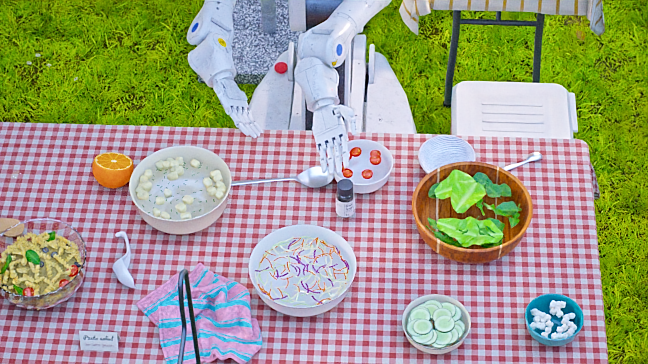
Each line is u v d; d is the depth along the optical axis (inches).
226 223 132.36
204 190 134.26
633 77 187.15
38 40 193.78
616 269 165.35
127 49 191.13
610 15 195.20
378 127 160.66
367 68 173.46
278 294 126.19
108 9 197.32
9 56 191.68
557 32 192.67
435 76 186.65
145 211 128.08
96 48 192.45
